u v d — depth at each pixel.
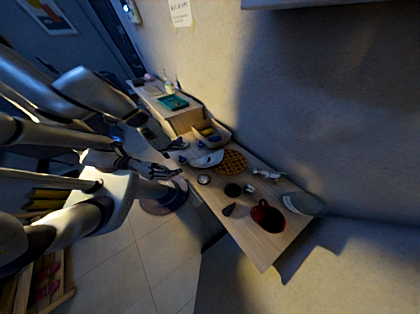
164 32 0.496
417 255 0.209
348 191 0.313
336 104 0.220
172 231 0.960
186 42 0.430
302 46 0.206
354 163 0.260
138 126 0.251
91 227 0.346
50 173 1.377
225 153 0.534
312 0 0.124
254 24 0.238
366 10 0.143
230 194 0.397
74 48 1.866
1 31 1.467
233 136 0.615
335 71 0.194
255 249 0.334
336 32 0.170
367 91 0.182
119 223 0.427
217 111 0.577
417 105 0.157
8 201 0.966
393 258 0.224
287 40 0.216
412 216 0.240
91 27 1.792
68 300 0.736
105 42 1.986
